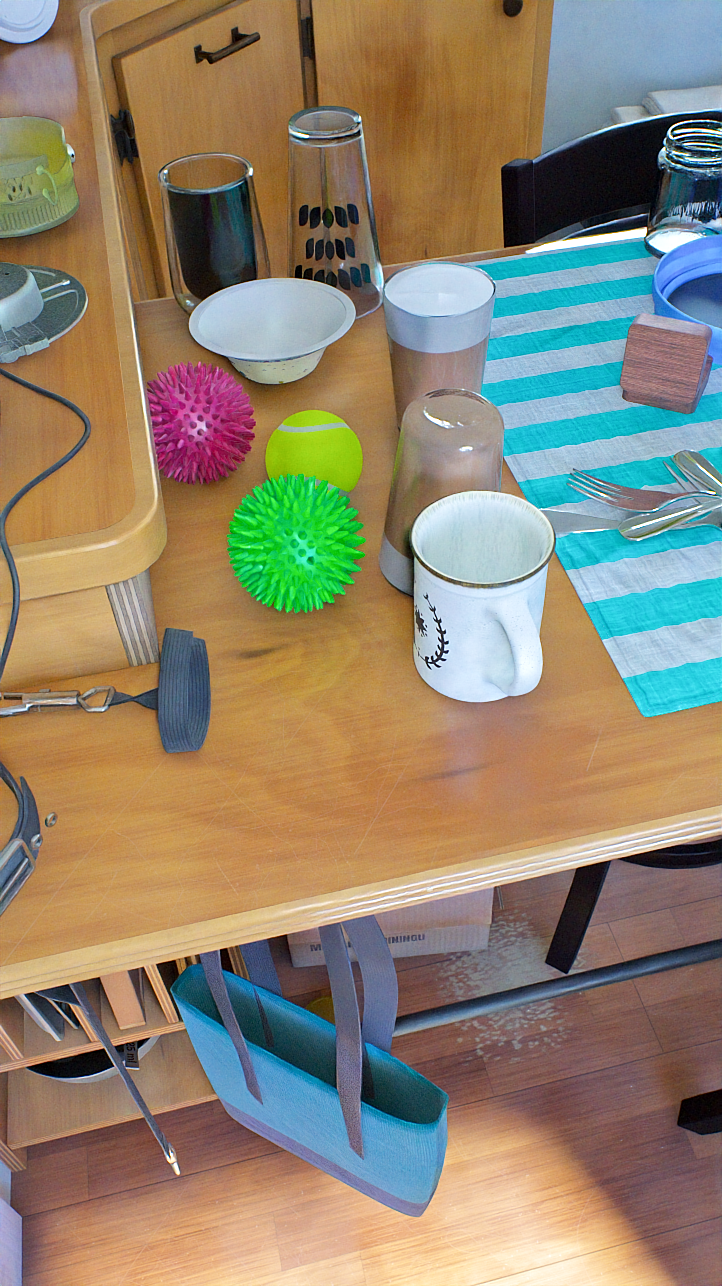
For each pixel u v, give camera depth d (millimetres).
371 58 1547
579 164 1011
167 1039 1286
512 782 542
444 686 572
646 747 554
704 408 766
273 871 510
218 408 678
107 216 784
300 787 545
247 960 856
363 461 739
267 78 1461
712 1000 1383
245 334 827
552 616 625
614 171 1037
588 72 2000
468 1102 1304
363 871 508
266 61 1446
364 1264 1185
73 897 505
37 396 615
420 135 1645
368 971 741
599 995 1394
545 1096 1306
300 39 1520
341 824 528
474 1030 1367
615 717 569
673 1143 1261
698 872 1516
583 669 594
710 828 530
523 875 521
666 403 762
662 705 572
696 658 595
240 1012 967
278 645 617
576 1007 1383
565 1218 1209
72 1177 1262
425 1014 1201
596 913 1477
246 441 726
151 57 1265
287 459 660
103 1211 1234
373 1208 1225
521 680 518
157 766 558
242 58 1402
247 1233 1212
